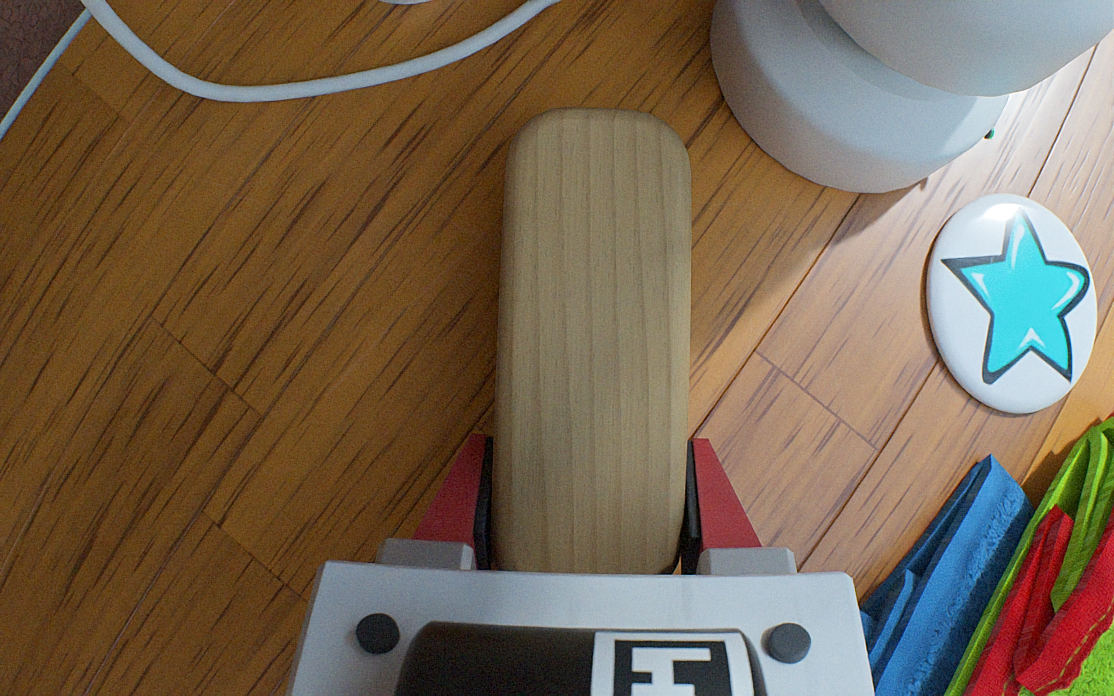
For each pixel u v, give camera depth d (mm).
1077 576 141
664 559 146
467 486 153
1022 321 180
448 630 92
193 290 183
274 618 177
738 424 183
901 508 182
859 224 187
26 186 185
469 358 183
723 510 147
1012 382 179
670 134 153
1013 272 181
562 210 151
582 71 189
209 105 187
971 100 150
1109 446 165
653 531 146
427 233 185
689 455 159
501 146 187
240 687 176
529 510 146
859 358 184
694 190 187
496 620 109
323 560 179
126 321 183
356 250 185
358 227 185
